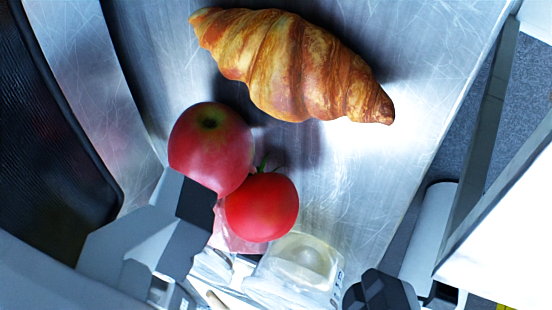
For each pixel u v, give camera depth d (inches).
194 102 12.13
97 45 8.41
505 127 60.23
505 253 19.42
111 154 11.15
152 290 44.83
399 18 7.68
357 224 16.03
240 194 12.39
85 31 7.65
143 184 13.94
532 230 17.05
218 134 10.45
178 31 9.41
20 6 4.96
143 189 14.05
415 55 8.40
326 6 7.84
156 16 9.03
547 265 19.22
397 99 9.70
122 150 11.74
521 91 53.48
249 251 14.96
